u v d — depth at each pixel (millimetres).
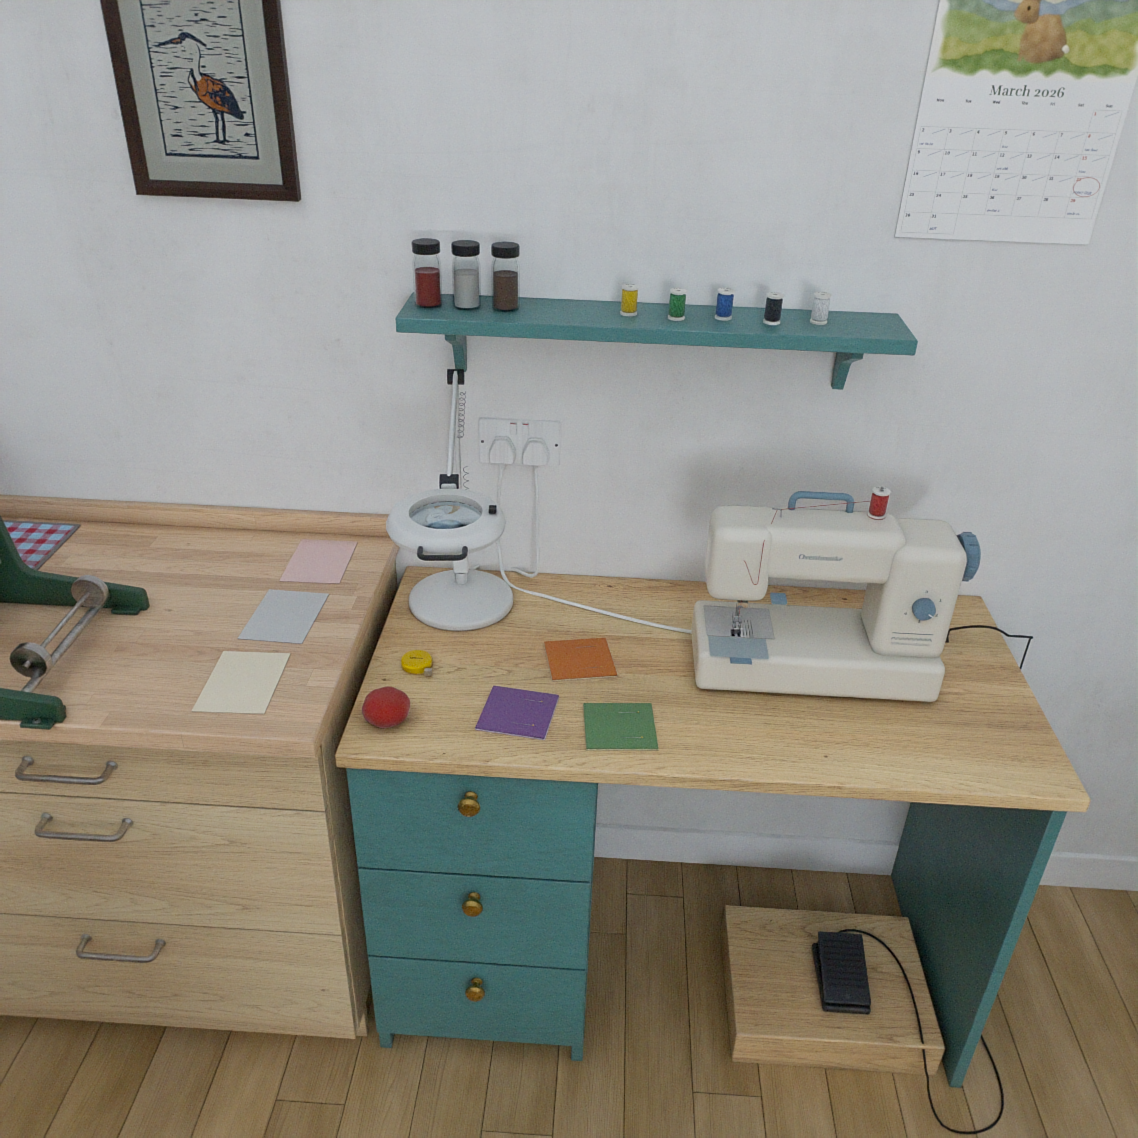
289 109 1542
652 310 1638
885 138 1529
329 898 1649
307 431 1834
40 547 1845
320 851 1593
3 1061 1875
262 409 1817
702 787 1492
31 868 1652
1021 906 1624
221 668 1554
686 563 1933
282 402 1808
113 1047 1904
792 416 1767
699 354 1719
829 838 2277
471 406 1791
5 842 1623
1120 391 1711
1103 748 2107
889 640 1601
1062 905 2254
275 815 1558
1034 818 1578
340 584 1770
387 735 1540
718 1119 1817
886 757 1529
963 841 1873
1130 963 2128
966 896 1844
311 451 1855
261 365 1774
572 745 1532
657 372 1739
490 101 1533
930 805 2066
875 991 1953
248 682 1526
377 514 1908
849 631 1677
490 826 1572
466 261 1660
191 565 1811
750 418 1773
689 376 1740
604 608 1856
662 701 1629
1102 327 1657
